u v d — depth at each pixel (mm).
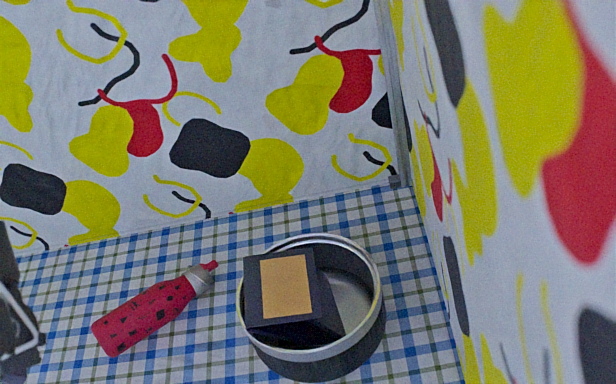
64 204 1057
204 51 856
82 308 1011
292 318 766
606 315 221
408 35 668
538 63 249
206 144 978
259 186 1050
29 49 832
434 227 814
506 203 365
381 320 801
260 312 778
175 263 1038
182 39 840
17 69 854
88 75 872
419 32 579
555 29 219
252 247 1024
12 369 477
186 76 885
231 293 962
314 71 890
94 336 960
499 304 445
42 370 931
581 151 220
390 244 959
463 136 467
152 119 937
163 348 913
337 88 914
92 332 884
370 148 1001
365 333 762
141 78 882
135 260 1066
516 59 280
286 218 1054
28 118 919
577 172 229
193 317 944
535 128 274
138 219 1093
